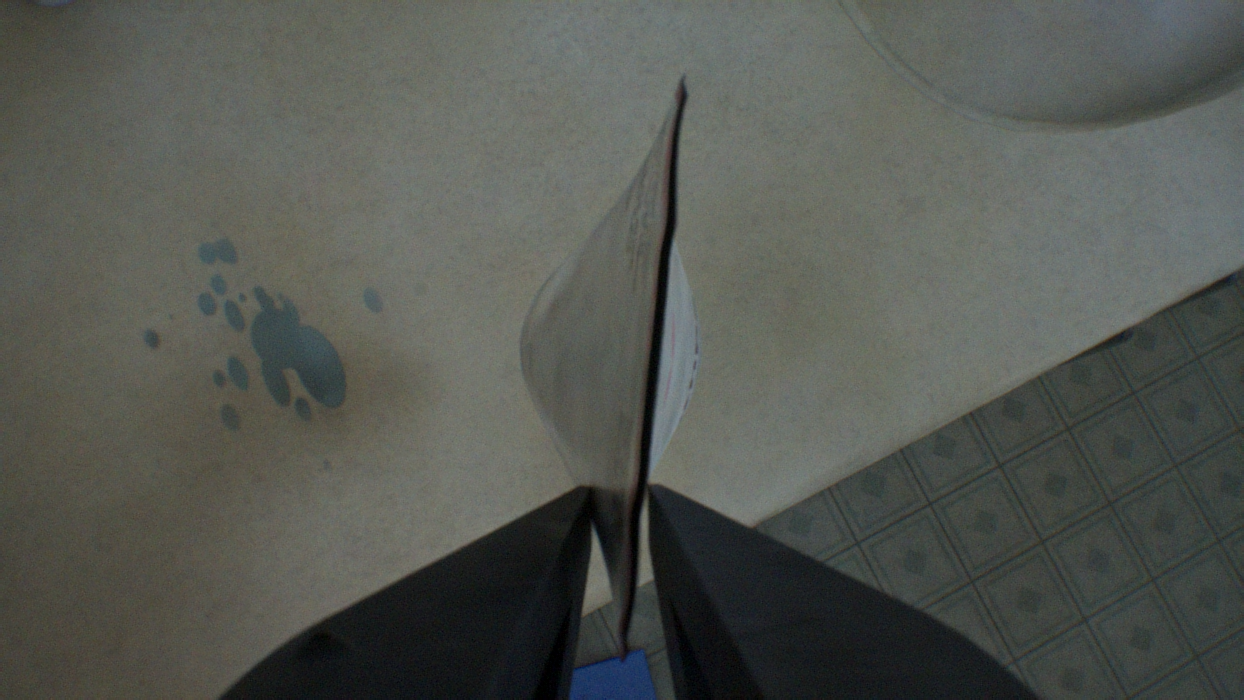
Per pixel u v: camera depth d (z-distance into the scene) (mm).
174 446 425
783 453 450
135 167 446
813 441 452
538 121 469
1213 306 1343
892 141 484
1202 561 1274
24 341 427
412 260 450
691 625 111
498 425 440
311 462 429
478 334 447
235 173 450
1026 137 492
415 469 433
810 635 89
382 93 464
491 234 456
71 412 423
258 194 449
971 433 1276
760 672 82
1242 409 1319
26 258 433
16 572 409
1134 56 662
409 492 431
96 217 440
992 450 1274
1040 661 1229
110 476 420
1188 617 1258
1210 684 1244
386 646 87
